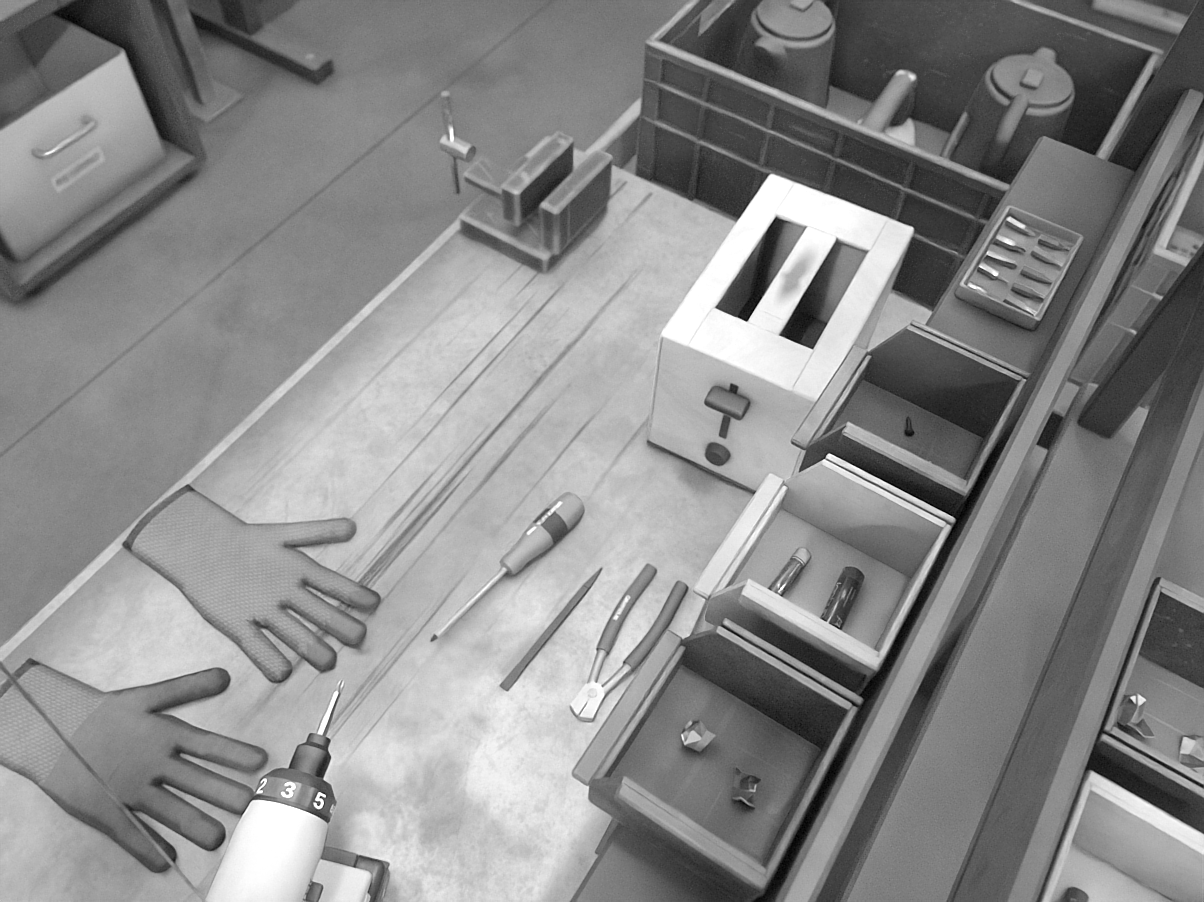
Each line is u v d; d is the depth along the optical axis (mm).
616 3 3080
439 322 1152
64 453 2094
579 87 2842
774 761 560
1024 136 1281
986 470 639
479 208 1216
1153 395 1212
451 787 858
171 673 906
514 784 862
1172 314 941
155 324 2299
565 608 950
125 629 928
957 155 1356
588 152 1447
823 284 1114
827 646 535
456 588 964
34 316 2299
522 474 1039
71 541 1980
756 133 1275
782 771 557
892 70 1507
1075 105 1391
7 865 811
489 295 1178
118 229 2464
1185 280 910
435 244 1221
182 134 2479
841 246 1062
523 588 966
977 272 783
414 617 945
